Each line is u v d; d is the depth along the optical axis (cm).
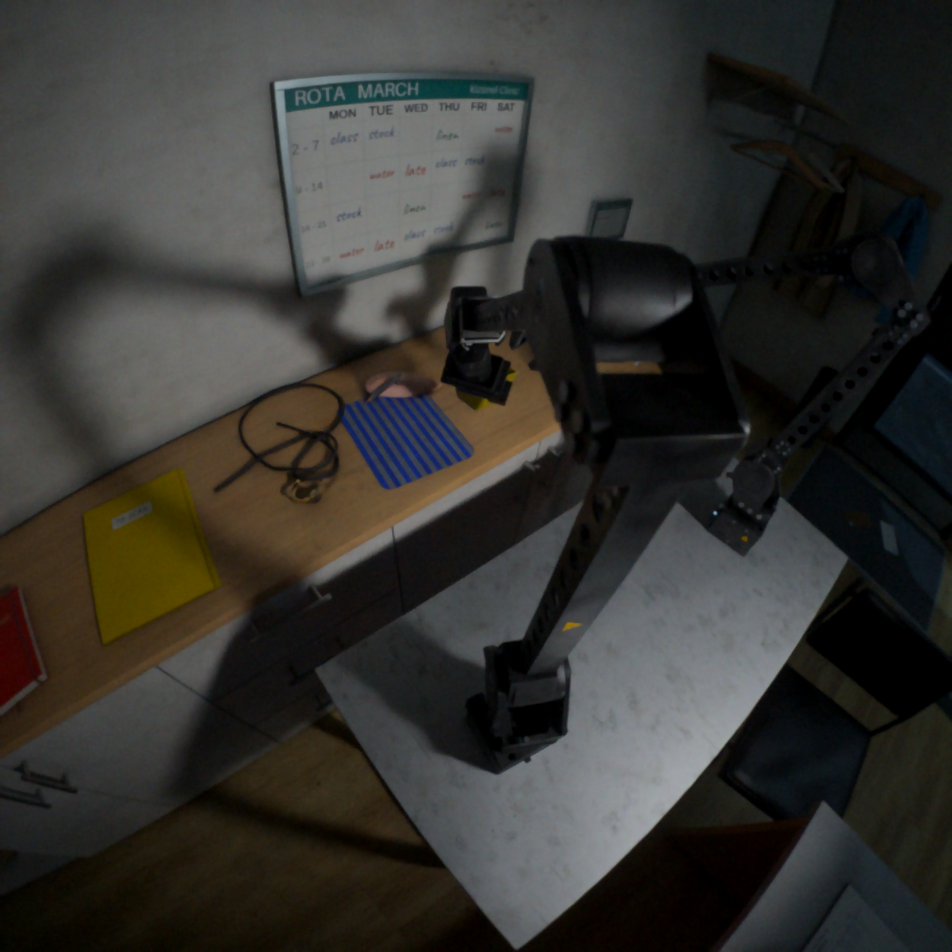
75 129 41.8
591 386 18.6
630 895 109.2
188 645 66.3
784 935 50.7
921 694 86.2
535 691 44.3
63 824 71.3
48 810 64.5
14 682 51.8
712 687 63.2
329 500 84.1
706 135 137.0
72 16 28.2
